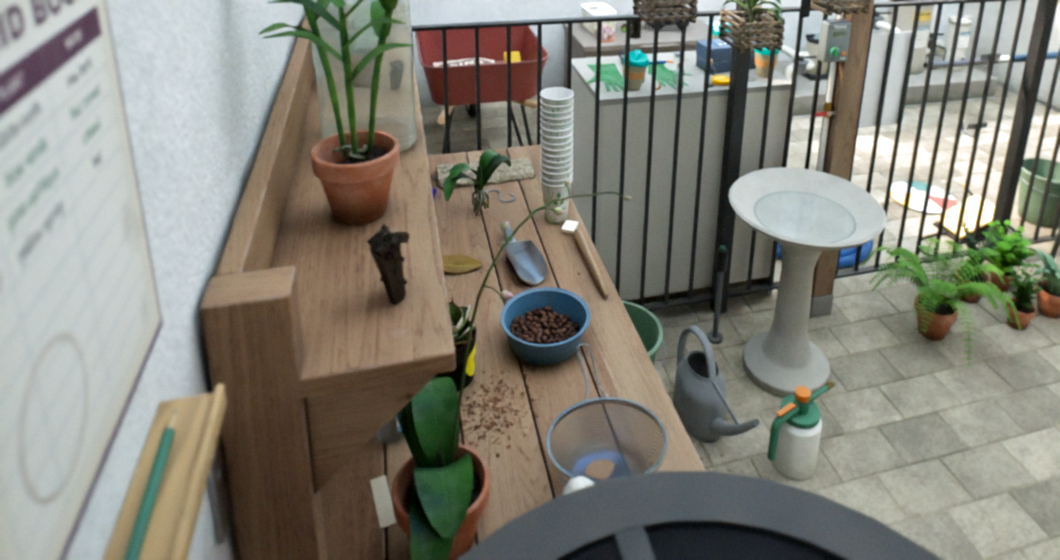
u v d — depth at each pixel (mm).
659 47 4384
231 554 679
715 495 576
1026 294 2754
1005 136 4561
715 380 2237
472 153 2147
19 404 318
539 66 2339
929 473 2169
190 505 428
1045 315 2881
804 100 4751
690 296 2794
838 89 2573
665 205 2685
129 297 452
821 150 2659
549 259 1650
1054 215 3493
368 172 848
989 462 2213
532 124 4508
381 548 993
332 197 866
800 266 2382
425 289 769
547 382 1292
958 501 2083
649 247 2719
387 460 1127
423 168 1028
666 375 2519
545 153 1739
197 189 637
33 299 335
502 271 1600
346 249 834
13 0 333
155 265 518
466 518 926
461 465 906
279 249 829
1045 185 3213
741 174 2745
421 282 780
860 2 2238
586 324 1356
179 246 576
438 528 841
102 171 422
